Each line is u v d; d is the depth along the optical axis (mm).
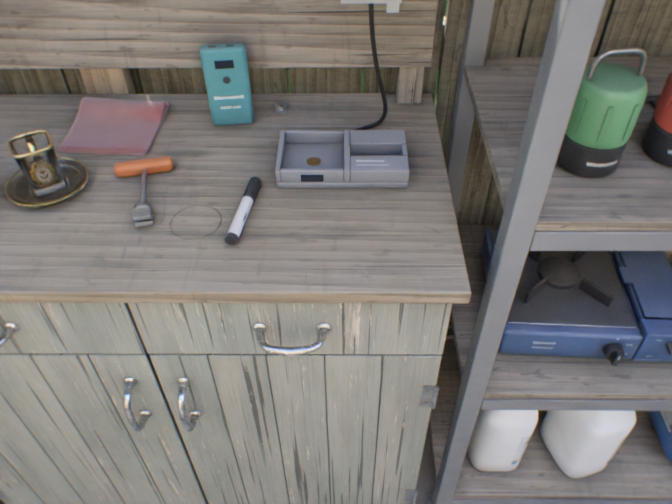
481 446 1289
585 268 1124
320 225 843
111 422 1021
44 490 1222
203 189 903
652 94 952
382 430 1030
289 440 1059
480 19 966
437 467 1366
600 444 1226
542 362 1067
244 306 796
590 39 570
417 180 913
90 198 891
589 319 1037
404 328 827
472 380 989
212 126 1026
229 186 908
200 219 854
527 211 725
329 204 875
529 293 1046
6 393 958
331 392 946
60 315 814
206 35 967
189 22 951
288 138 958
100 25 957
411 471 1142
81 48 985
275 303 791
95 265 791
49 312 810
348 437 1049
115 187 909
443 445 1404
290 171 879
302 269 782
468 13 986
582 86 737
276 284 763
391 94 1095
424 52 983
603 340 1022
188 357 882
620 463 1368
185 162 953
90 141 985
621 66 756
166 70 1141
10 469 1155
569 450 1297
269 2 927
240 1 927
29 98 1099
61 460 1125
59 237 831
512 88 970
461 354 1081
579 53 580
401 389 937
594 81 729
